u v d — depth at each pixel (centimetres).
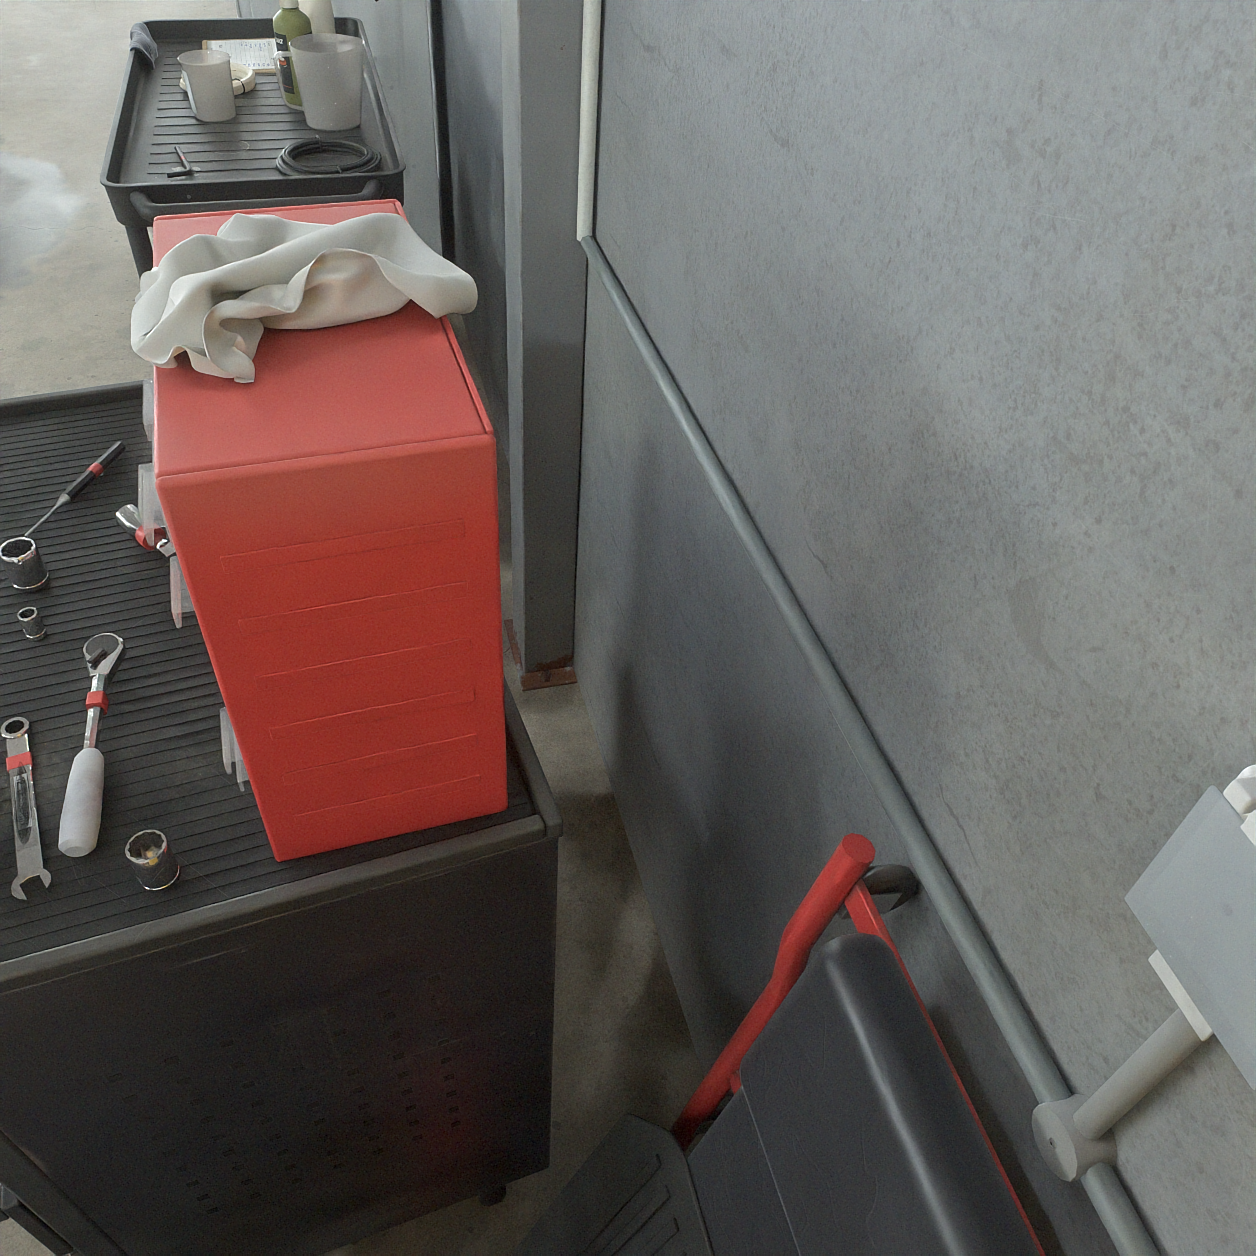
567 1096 146.7
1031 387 55.6
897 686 75.4
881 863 82.2
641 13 108.9
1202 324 43.9
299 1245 112.4
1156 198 45.3
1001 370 58.0
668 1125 144.7
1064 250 51.5
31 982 63.4
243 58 211.4
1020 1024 63.1
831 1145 65.1
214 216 68.6
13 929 66.0
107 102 416.4
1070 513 54.0
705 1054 146.8
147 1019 71.5
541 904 80.6
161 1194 91.2
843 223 73.2
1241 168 40.8
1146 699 50.5
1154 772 50.7
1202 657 46.6
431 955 79.8
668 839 149.8
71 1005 67.2
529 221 140.2
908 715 74.4
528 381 157.7
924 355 65.5
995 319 57.8
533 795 74.8
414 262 65.1
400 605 57.7
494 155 210.1
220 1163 91.3
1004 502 59.5
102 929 66.4
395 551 55.1
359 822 70.2
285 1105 88.1
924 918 76.4
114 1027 70.7
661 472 126.4
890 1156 59.3
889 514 72.8
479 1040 93.3
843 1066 63.9
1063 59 49.6
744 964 122.2
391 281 57.3
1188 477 45.9
